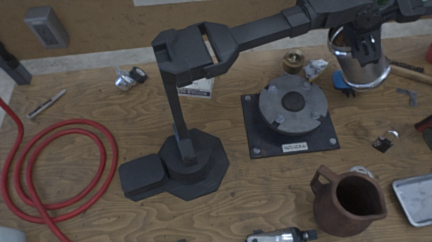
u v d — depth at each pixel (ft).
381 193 2.022
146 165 2.611
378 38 1.977
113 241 2.467
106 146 2.915
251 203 2.596
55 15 2.626
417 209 2.519
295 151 2.789
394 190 2.522
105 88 3.276
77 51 3.057
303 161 2.779
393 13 1.880
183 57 1.538
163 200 2.630
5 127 3.058
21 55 3.017
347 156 2.791
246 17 2.927
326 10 1.649
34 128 3.042
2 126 3.066
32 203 2.596
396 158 2.767
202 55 1.546
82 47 3.019
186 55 1.545
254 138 2.870
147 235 2.484
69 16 2.687
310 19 1.649
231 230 2.487
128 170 2.592
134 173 2.576
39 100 3.220
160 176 2.556
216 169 2.731
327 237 2.437
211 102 3.141
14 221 2.571
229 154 2.836
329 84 3.216
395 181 2.557
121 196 2.658
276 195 2.625
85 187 2.709
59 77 3.375
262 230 2.480
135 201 2.612
